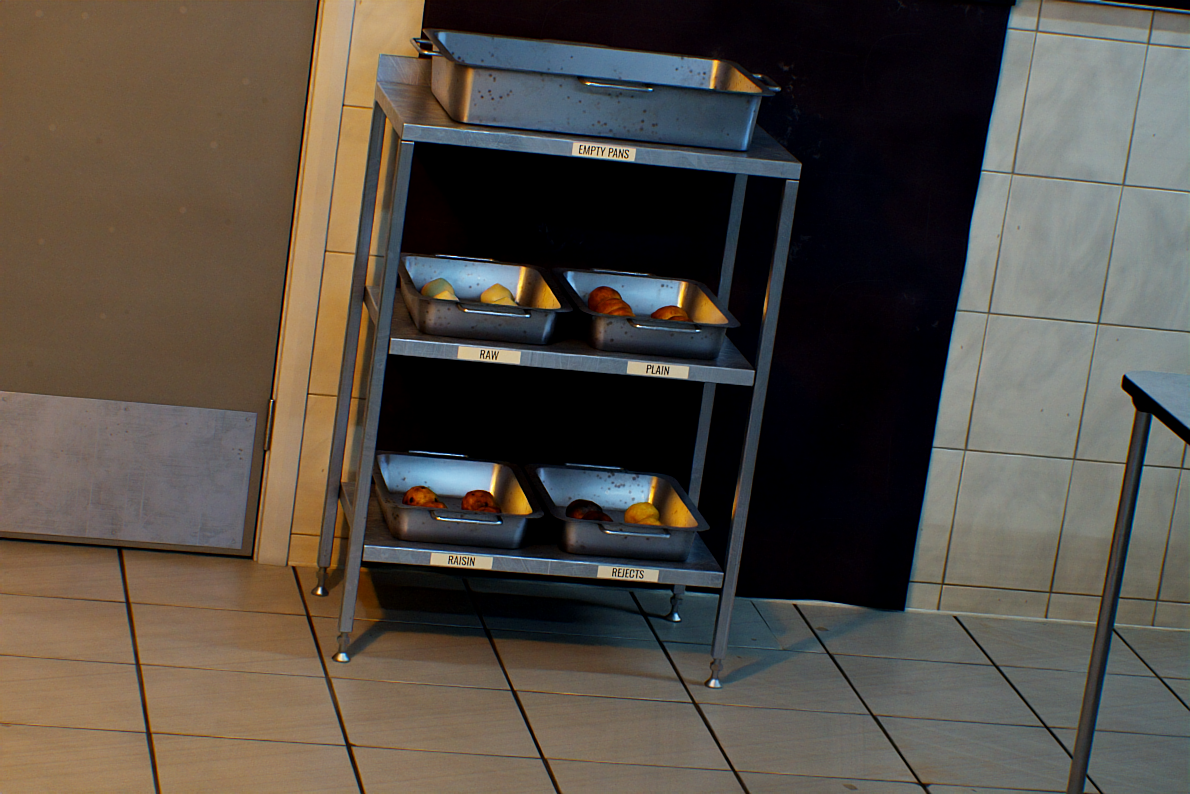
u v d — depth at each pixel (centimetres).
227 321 603.9
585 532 575.6
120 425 605.5
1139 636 644.4
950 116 615.1
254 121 595.5
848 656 610.0
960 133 616.3
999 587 642.1
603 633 603.9
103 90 589.6
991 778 559.6
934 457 633.1
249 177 597.9
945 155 616.9
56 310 598.3
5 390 600.4
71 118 589.9
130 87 590.3
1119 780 566.9
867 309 622.3
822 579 635.2
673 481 604.1
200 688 550.3
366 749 534.3
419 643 585.7
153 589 593.9
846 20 607.4
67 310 598.6
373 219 586.8
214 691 549.9
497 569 571.8
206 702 544.6
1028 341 630.2
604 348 568.3
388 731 543.2
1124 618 648.1
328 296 605.7
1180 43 620.1
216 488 611.5
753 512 628.4
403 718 549.7
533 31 598.4
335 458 596.7
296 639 579.1
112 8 586.2
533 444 618.3
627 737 555.2
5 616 570.6
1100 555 643.9
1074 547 642.5
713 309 582.9
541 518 594.7
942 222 620.2
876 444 629.2
